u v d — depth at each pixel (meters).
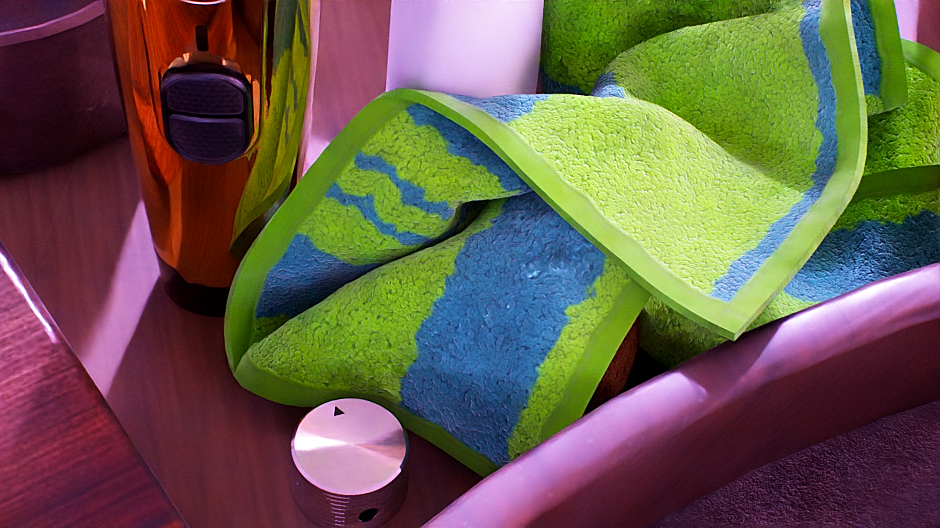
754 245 0.542
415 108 0.546
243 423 0.566
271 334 0.558
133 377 0.572
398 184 0.539
